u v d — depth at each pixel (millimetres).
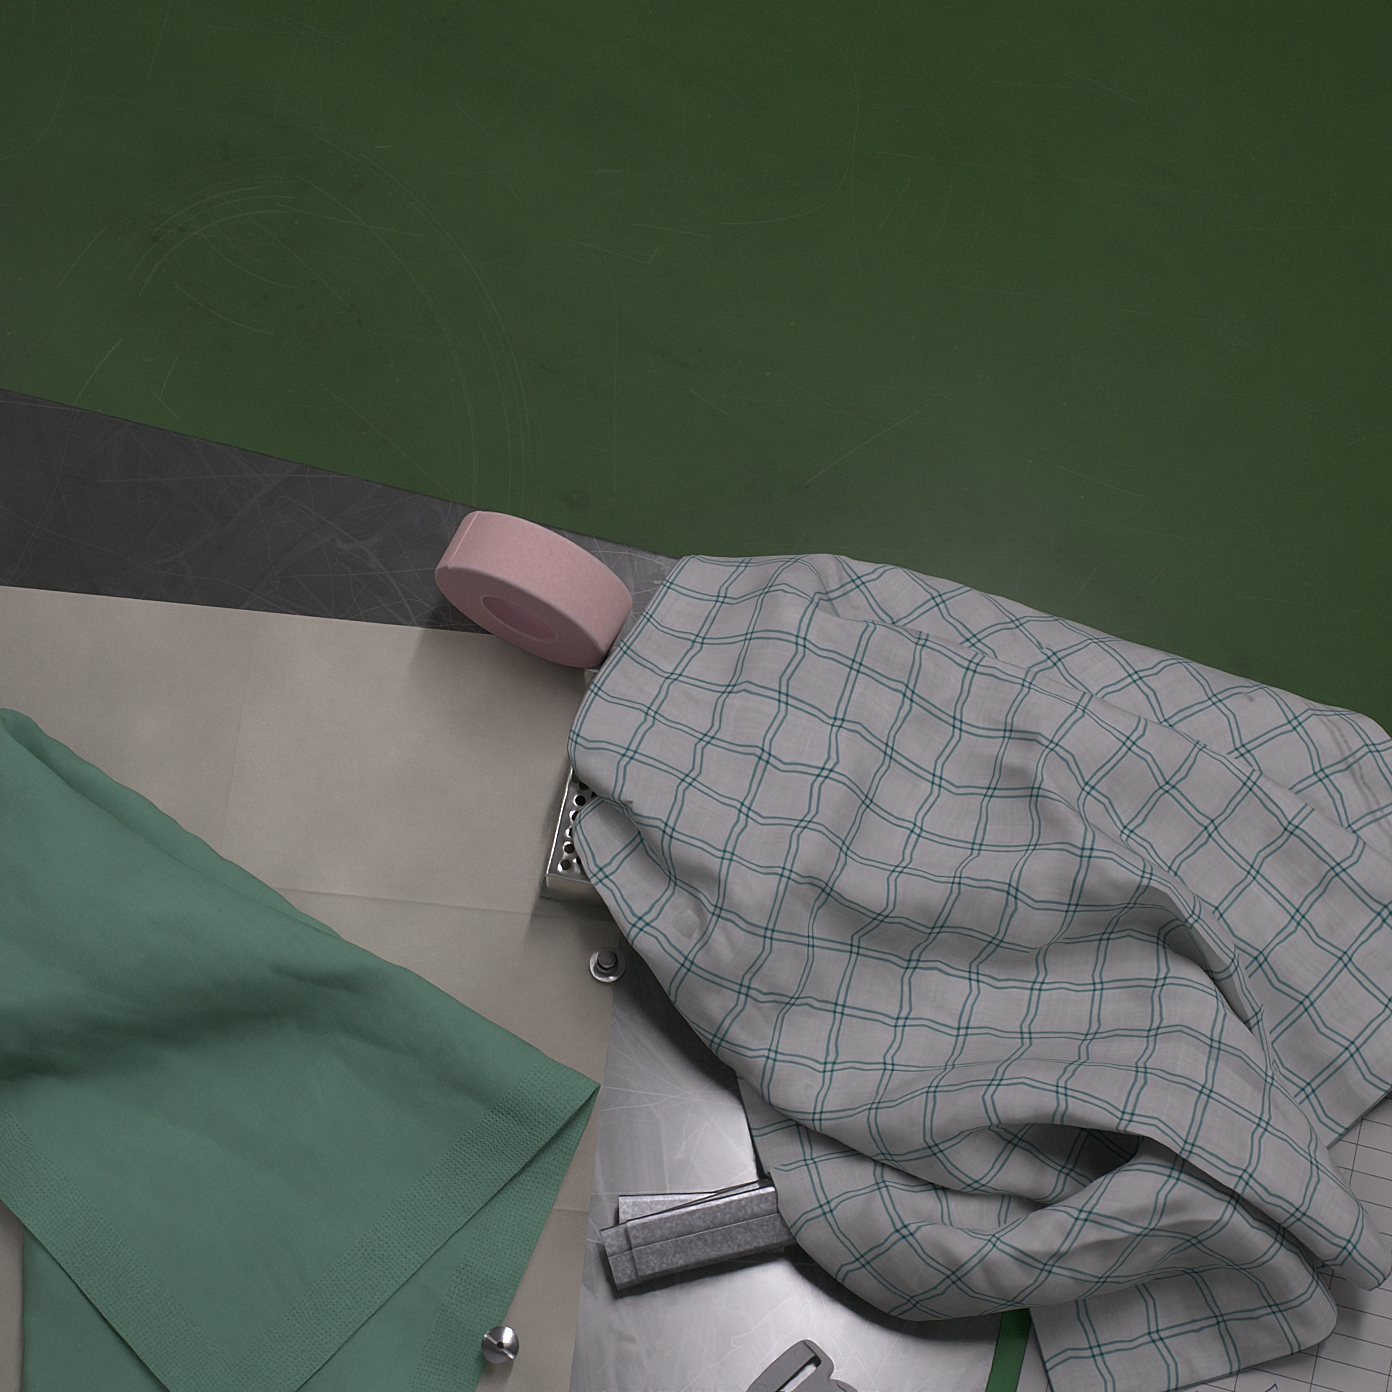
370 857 1022
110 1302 961
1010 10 2126
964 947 989
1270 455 2020
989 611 1054
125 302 2047
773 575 1029
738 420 2025
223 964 968
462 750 1034
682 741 984
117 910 966
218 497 1063
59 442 1069
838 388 2033
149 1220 974
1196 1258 947
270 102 2097
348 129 2091
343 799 1028
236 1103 990
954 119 2098
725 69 2109
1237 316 2053
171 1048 991
